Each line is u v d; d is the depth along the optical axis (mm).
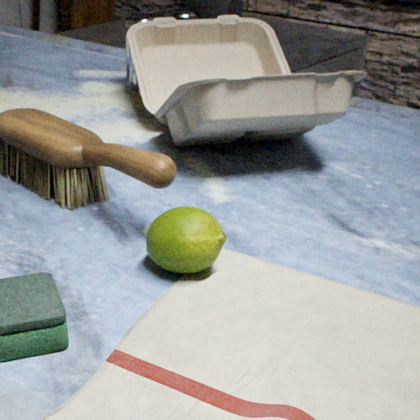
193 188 706
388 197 694
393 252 603
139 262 584
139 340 492
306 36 1353
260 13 1673
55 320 463
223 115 653
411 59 1514
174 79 892
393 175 739
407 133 843
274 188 708
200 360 475
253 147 800
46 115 692
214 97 644
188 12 928
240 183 718
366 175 738
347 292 547
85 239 616
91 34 1348
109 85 987
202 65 911
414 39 1489
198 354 481
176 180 722
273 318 517
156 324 508
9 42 1181
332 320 516
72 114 886
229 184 715
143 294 544
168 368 467
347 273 573
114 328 506
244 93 647
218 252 546
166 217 539
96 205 672
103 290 548
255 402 437
